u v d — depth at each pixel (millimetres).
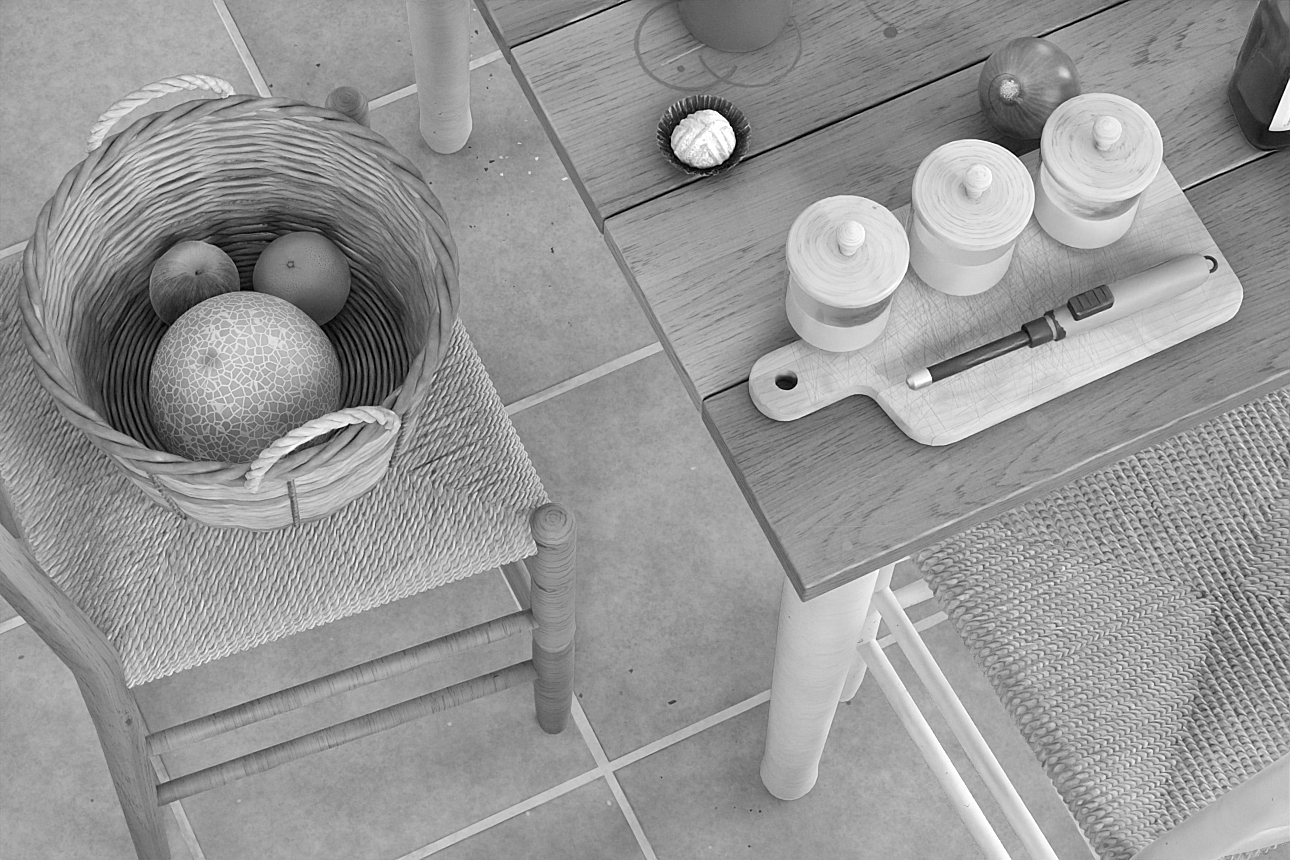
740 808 2761
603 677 2811
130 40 3087
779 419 2078
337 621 2830
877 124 2181
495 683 2639
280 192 2423
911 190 2159
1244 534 2398
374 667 2515
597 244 2999
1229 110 2191
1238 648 2355
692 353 2103
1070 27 2218
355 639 2823
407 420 2294
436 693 2635
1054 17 2221
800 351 2087
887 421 2084
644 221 2146
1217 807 2009
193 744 2778
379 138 2329
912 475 2067
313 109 2335
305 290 2384
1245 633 2363
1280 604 2373
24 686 2798
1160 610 2369
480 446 2414
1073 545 2390
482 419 2425
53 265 2310
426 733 2786
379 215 2391
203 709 2792
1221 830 2010
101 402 2401
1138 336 2096
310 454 2217
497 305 2969
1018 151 2174
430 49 2854
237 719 2496
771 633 2832
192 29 3094
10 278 2469
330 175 2390
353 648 2819
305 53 3085
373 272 2454
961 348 2090
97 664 2266
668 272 2129
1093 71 2203
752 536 2872
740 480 2078
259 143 2378
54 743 2776
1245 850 2145
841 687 2511
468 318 2963
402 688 2803
